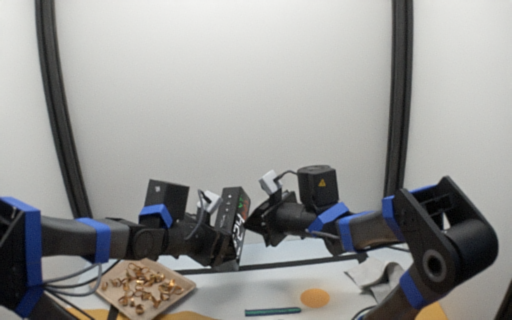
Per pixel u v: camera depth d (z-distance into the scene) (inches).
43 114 32.51
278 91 35.93
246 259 39.73
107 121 35.81
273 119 36.95
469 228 15.08
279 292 34.86
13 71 26.65
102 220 22.40
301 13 33.26
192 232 27.15
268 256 40.02
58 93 32.78
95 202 39.03
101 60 33.52
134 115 35.80
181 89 35.20
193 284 35.34
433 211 17.91
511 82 19.91
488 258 14.59
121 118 35.81
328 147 38.45
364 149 38.81
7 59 25.46
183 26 33.00
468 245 14.37
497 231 22.62
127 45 33.22
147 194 25.97
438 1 27.33
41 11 29.93
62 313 18.06
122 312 32.75
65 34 32.20
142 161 37.65
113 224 21.95
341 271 36.99
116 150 37.00
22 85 28.37
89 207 38.86
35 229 16.05
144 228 23.56
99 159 37.23
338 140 38.23
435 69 29.92
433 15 28.66
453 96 27.59
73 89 34.30
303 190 26.98
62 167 35.59
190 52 33.95
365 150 38.86
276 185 29.23
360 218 20.95
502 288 21.42
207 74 34.85
